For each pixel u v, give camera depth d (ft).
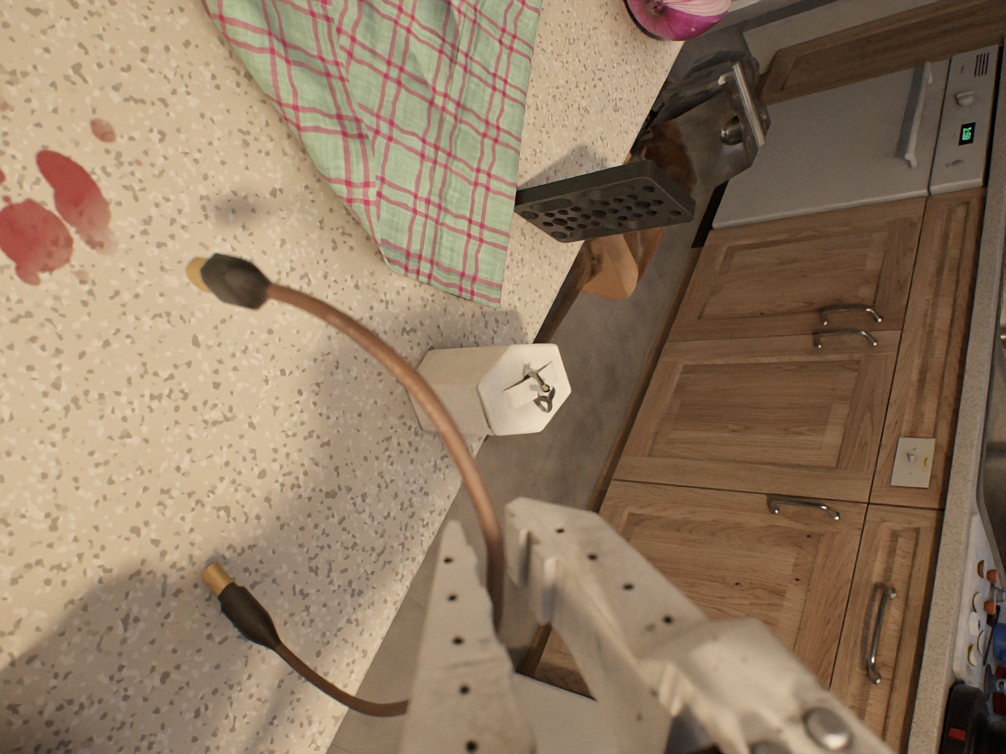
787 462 5.292
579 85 1.454
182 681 0.851
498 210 1.242
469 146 1.211
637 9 1.525
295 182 0.977
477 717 0.356
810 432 5.316
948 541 4.202
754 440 5.549
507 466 5.670
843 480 4.928
